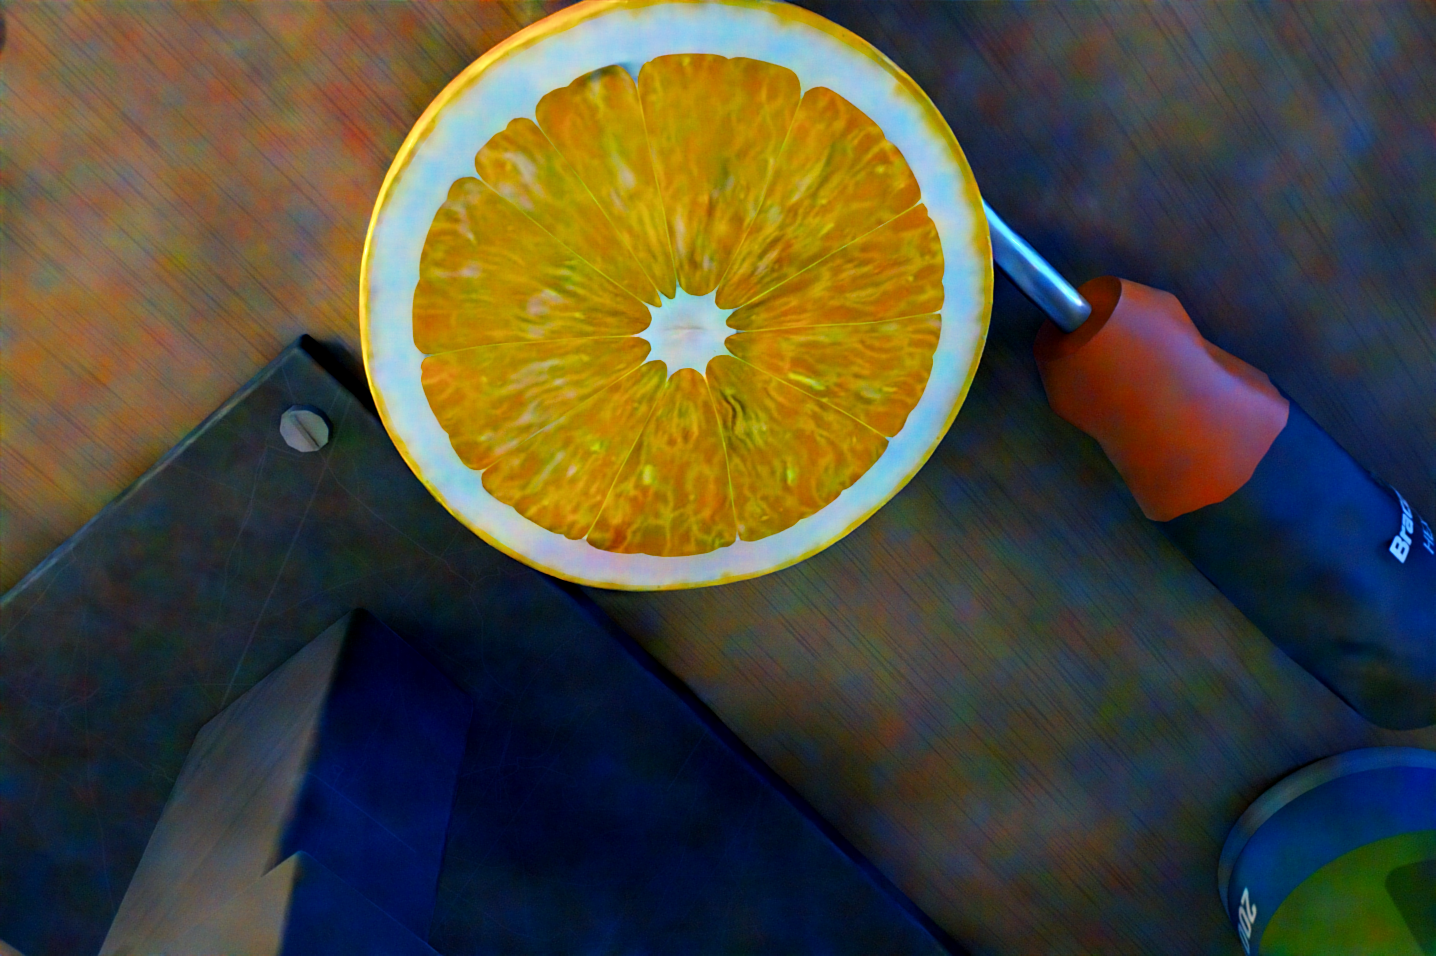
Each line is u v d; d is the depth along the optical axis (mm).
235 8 199
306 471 226
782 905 273
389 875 202
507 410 181
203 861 202
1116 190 214
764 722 259
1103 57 205
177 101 204
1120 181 214
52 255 215
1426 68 207
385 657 233
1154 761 266
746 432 189
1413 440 236
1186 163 213
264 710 230
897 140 174
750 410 187
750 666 253
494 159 167
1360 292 223
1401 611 220
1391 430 235
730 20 164
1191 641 254
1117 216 216
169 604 237
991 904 282
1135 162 212
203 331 221
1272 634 228
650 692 248
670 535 194
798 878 269
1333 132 211
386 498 229
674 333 181
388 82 204
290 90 204
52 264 215
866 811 270
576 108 166
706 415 187
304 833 193
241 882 187
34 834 259
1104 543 243
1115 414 207
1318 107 209
